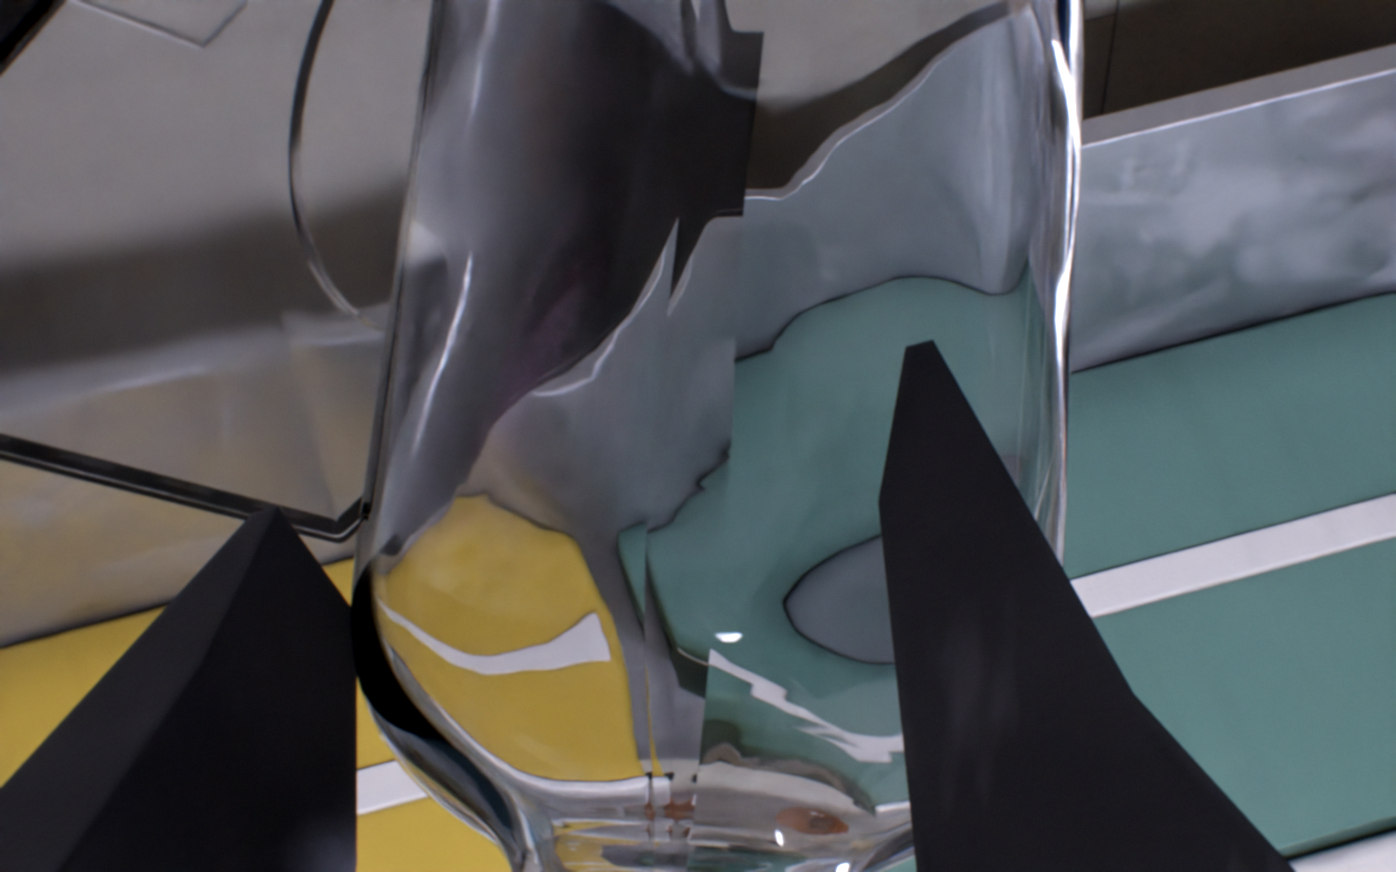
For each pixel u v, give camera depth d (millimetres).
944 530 150
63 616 1728
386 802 1673
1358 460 1788
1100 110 2013
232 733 166
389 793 1676
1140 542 1760
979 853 126
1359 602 1738
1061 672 136
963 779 131
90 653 1726
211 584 172
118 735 161
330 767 177
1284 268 1804
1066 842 125
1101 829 125
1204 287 1796
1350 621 1732
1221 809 123
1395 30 2036
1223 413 1805
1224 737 1694
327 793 175
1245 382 1817
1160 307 1799
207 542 1711
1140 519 1768
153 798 159
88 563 1695
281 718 172
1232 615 1734
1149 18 1952
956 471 154
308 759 174
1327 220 1778
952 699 137
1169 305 1800
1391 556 1754
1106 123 1664
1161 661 1719
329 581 182
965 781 131
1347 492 1776
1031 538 146
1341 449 1792
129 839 156
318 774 175
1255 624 1731
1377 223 1795
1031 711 134
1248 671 1715
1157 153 1679
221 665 167
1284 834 1663
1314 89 1677
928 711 137
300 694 175
